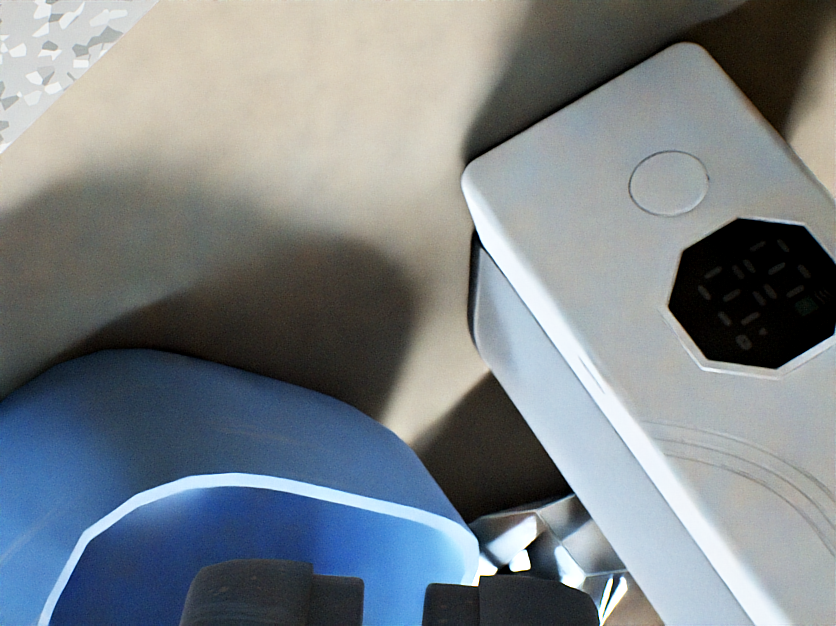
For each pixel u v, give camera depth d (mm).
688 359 429
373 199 466
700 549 434
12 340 446
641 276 442
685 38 475
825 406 416
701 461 417
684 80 465
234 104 426
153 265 449
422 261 489
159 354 460
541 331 471
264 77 425
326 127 443
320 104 437
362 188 462
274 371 493
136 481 425
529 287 455
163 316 462
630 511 460
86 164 420
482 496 573
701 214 446
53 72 301
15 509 434
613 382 431
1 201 416
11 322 442
